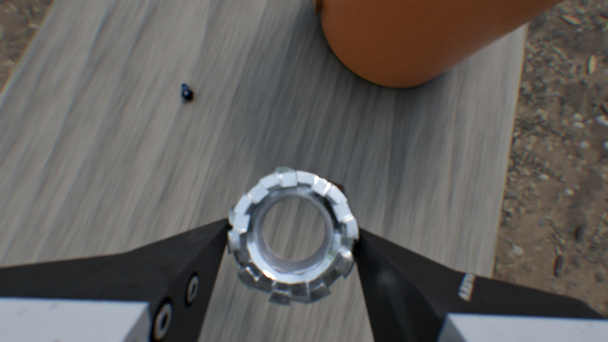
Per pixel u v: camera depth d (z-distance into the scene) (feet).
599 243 3.721
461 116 1.049
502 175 1.033
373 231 0.924
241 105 0.928
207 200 0.861
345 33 0.837
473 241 0.972
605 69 4.246
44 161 0.811
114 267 0.172
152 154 0.859
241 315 0.822
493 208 1.005
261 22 0.989
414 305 0.181
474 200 0.999
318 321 0.851
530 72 4.025
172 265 0.182
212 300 0.817
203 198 0.860
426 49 0.719
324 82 0.987
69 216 0.798
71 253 0.783
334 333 0.852
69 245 0.786
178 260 0.191
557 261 3.564
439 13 0.585
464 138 1.035
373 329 0.249
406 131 1.004
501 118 1.074
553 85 4.048
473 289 0.184
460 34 0.639
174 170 0.861
